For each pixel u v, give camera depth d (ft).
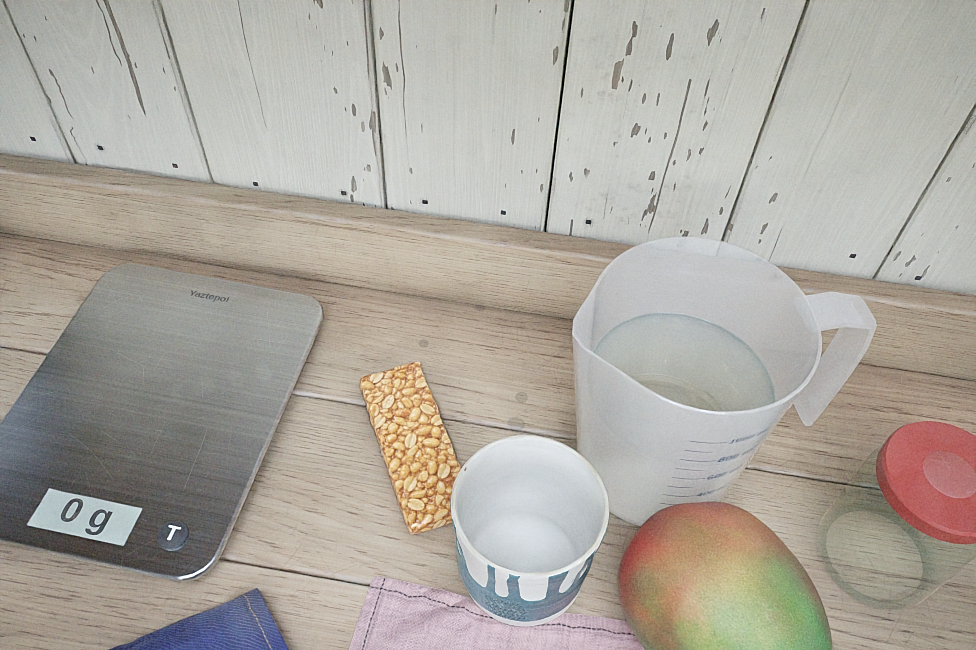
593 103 1.643
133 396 1.779
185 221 1.991
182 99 1.806
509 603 1.381
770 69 1.525
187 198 1.932
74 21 1.694
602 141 1.710
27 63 1.803
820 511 1.741
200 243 2.045
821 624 1.355
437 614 1.565
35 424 1.725
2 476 1.647
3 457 1.674
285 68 1.699
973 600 1.632
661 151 1.705
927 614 1.610
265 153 1.887
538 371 1.939
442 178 1.858
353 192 1.936
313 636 1.534
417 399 1.818
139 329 1.894
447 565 1.631
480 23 1.549
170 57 1.726
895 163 1.636
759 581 1.342
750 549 1.378
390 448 1.739
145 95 1.814
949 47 1.438
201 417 1.753
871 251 1.818
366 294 2.067
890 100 1.533
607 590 1.613
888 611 1.611
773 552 1.387
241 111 1.804
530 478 1.521
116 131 1.910
